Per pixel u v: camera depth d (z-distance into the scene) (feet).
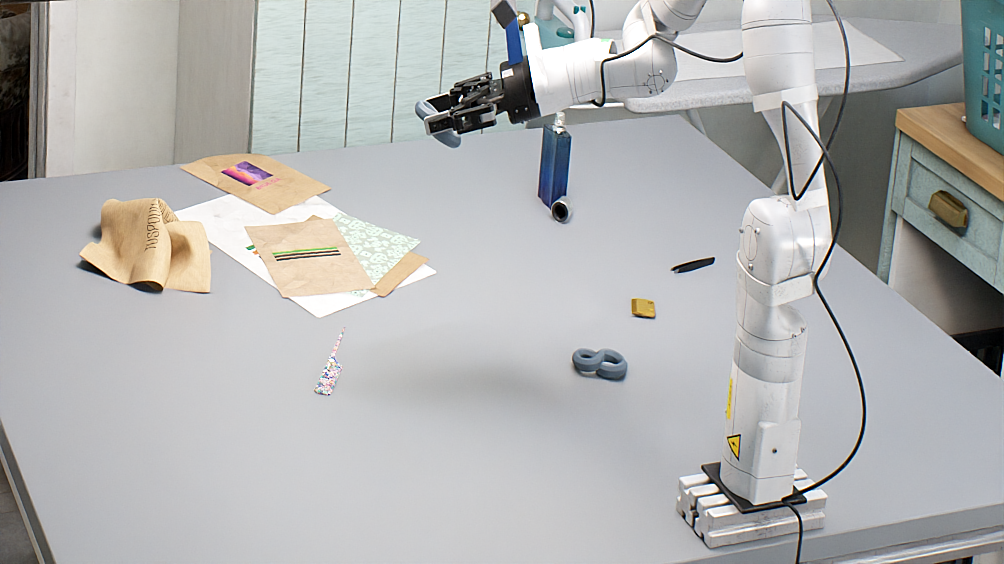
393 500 8.860
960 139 12.914
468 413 9.545
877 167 16.101
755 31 8.563
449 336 10.194
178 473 8.949
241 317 10.241
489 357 10.029
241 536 8.553
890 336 10.469
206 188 11.561
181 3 13.637
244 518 8.671
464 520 8.756
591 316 10.470
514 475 9.095
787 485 8.718
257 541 8.527
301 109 12.466
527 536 8.677
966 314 13.913
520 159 12.179
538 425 9.486
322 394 9.617
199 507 8.725
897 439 9.565
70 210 11.207
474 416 9.524
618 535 8.724
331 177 11.793
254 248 10.919
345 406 9.536
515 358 10.035
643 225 11.469
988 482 9.277
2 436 9.216
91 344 9.911
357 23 12.446
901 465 9.362
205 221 11.175
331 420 9.417
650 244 11.258
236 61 12.588
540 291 10.683
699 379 9.958
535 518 8.801
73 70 13.499
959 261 13.769
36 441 9.111
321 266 10.750
